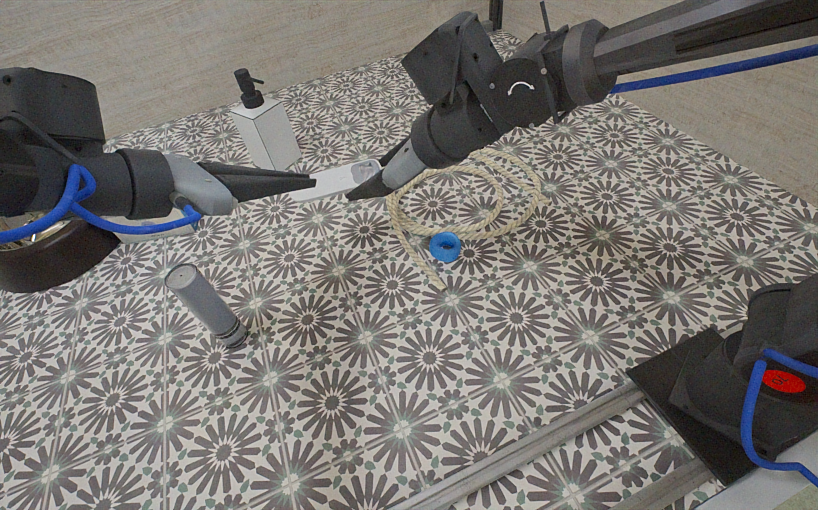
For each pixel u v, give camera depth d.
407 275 0.608
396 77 1.052
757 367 0.312
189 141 0.942
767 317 0.330
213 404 0.503
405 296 0.583
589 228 0.633
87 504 0.441
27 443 0.495
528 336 0.521
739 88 0.653
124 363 0.557
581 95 0.276
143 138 0.975
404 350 0.526
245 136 0.779
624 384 0.449
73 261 0.668
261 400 0.500
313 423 0.475
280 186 0.455
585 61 0.262
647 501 0.377
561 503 0.397
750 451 0.328
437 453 0.439
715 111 0.702
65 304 0.641
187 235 0.721
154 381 0.533
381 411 0.476
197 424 0.488
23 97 0.273
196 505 0.430
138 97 0.959
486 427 0.452
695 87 0.719
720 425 0.402
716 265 0.563
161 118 1.009
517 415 0.457
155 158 0.350
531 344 0.513
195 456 0.464
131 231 0.295
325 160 0.833
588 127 0.814
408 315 0.561
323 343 0.545
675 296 0.537
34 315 0.632
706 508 0.385
